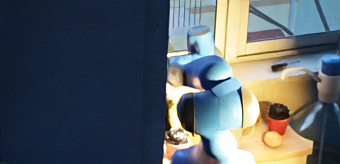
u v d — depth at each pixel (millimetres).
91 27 1395
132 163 1533
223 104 2415
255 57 3733
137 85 1470
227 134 2469
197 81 2508
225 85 2453
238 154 2708
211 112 2412
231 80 2470
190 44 2855
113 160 1516
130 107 1483
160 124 1569
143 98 1533
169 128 3512
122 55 1436
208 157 2472
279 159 3381
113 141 1500
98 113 1466
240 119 2426
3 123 1410
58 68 1404
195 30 2849
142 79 1469
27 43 1367
